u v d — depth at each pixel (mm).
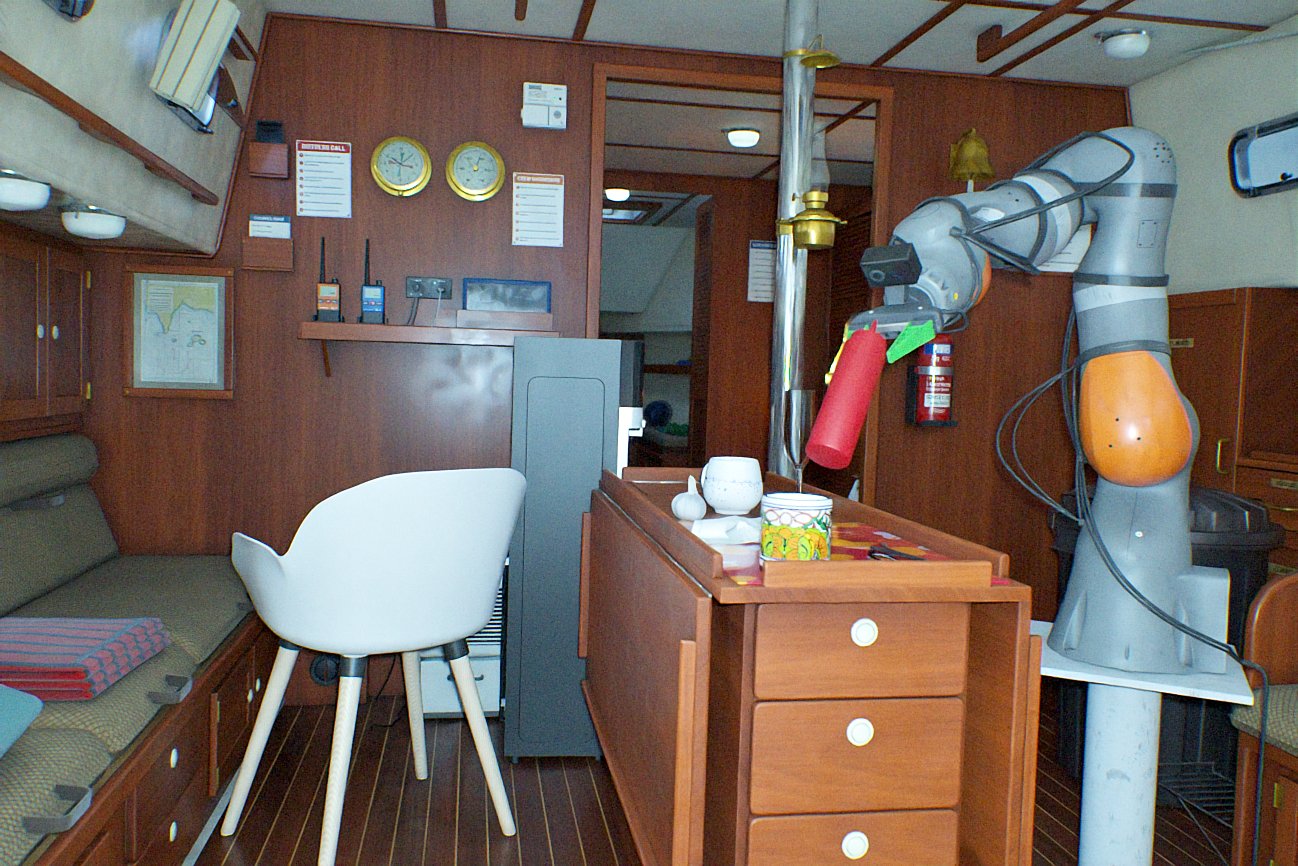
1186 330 3102
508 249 3076
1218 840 2287
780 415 2461
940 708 1278
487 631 2889
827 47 3064
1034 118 3336
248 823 2210
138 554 2951
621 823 2165
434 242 3039
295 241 2972
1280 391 2892
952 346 3227
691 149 4494
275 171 2925
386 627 1943
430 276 3043
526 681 2582
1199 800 2449
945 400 3217
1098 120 3374
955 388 3346
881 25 2860
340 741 1954
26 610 2273
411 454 3064
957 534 3378
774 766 1245
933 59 3146
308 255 2981
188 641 2139
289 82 2944
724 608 1342
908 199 3280
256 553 1954
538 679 2585
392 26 2972
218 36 2094
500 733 2798
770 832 1249
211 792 2209
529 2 2770
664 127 4123
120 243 2816
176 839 1910
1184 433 1581
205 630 2240
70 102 1683
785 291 2445
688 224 6767
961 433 3359
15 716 1394
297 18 2929
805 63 2329
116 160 2069
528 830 2217
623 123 4079
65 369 2735
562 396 2548
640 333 8016
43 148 1744
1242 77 2903
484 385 3089
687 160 4743
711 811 1388
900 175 3271
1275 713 1922
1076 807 2437
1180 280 3292
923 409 3226
